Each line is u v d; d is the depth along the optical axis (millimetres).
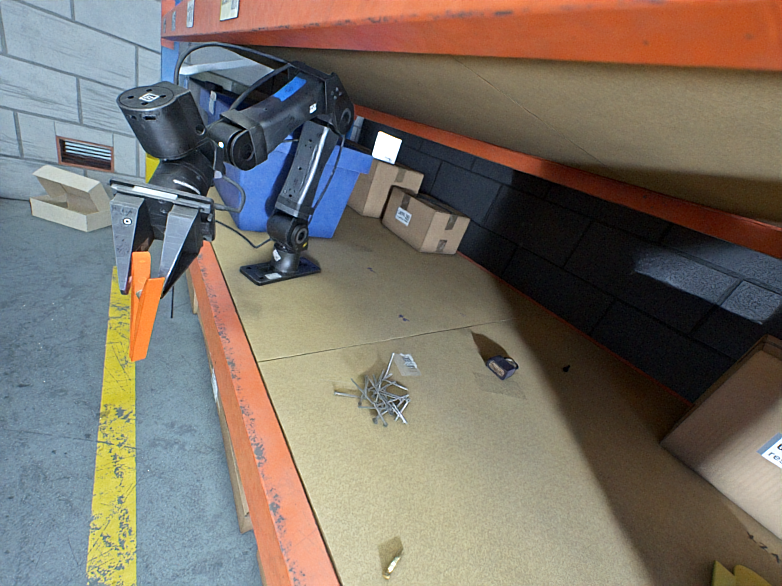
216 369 520
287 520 313
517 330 909
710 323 964
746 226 765
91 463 750
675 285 1026
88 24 1445
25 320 1025
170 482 769
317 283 760
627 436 631
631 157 575
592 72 288
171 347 1124
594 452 555
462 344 734
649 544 428
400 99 987
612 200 979
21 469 699
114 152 1724
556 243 1315
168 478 775
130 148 1752
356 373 531
